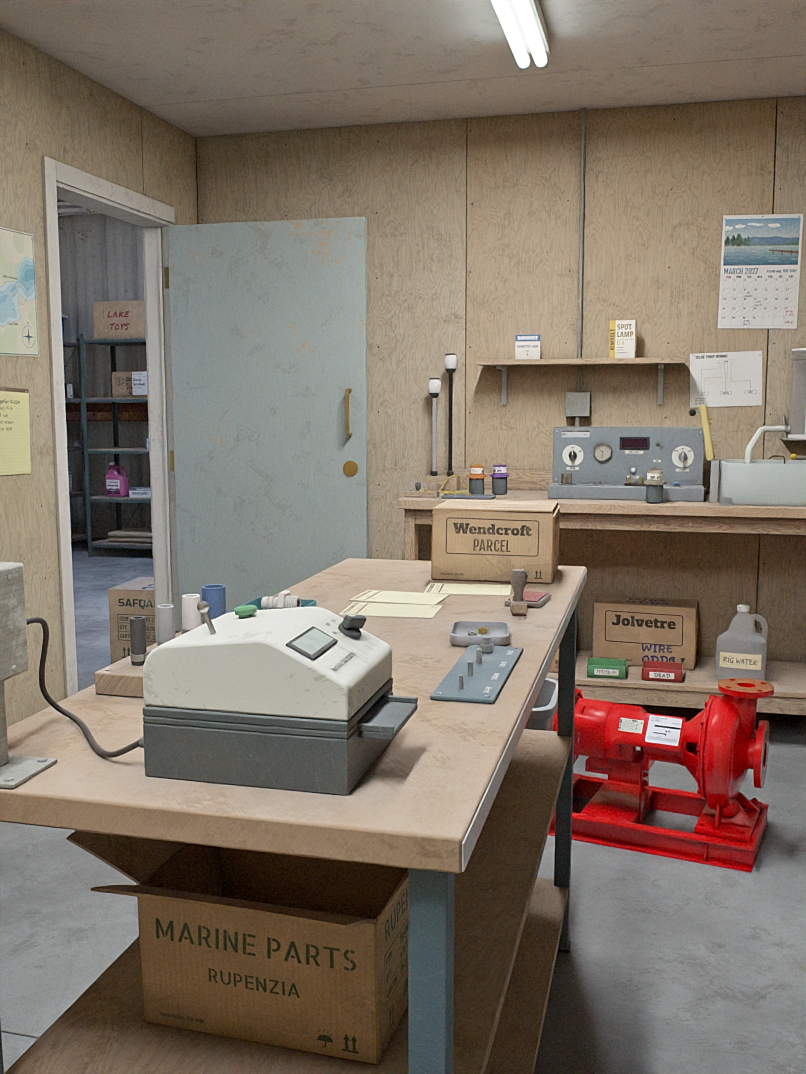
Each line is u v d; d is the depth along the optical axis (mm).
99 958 2348
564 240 4201
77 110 3612
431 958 910
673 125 4042
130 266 8934
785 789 3372
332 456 4251
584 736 3038
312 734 957
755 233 4016
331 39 3310
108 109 3813
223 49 3399
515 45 3099
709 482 3908
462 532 2107
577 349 4215
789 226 3982
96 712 1219
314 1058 1169
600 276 4185
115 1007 1268
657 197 4091
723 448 4153
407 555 3994
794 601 4161
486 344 4334
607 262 4171
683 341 4138
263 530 4363
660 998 2185
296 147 4425
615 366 4216
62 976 2272
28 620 1085
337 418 4226
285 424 4280
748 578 4194
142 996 1292
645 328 4168
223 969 1190
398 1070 1147
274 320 4233
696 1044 2024
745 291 4053
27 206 3348
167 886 1281
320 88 3830
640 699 3869
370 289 4425
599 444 4023
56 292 3505
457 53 3447
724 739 2811
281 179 4459
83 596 6808
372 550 4575
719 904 2597
